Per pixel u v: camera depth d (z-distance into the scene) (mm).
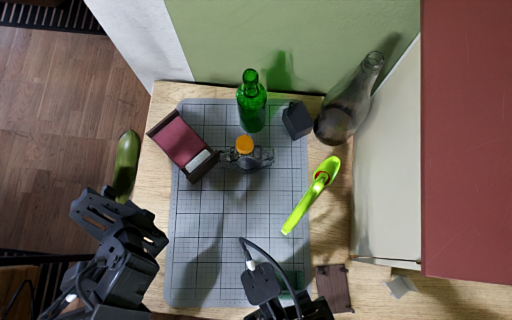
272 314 482
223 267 739
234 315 720
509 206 332
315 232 758
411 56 509
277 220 761
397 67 563
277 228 757
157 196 775
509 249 324
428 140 379
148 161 793
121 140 546
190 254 745
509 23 372
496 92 361
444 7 407
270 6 570
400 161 510
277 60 726
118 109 1523
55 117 1514
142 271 440
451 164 363
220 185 778
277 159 792
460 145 364
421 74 406
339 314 721
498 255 327
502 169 342
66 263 1234
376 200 598
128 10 617
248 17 602
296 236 754
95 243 1396
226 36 663
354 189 748
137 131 1501
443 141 372
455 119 372
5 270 1054
